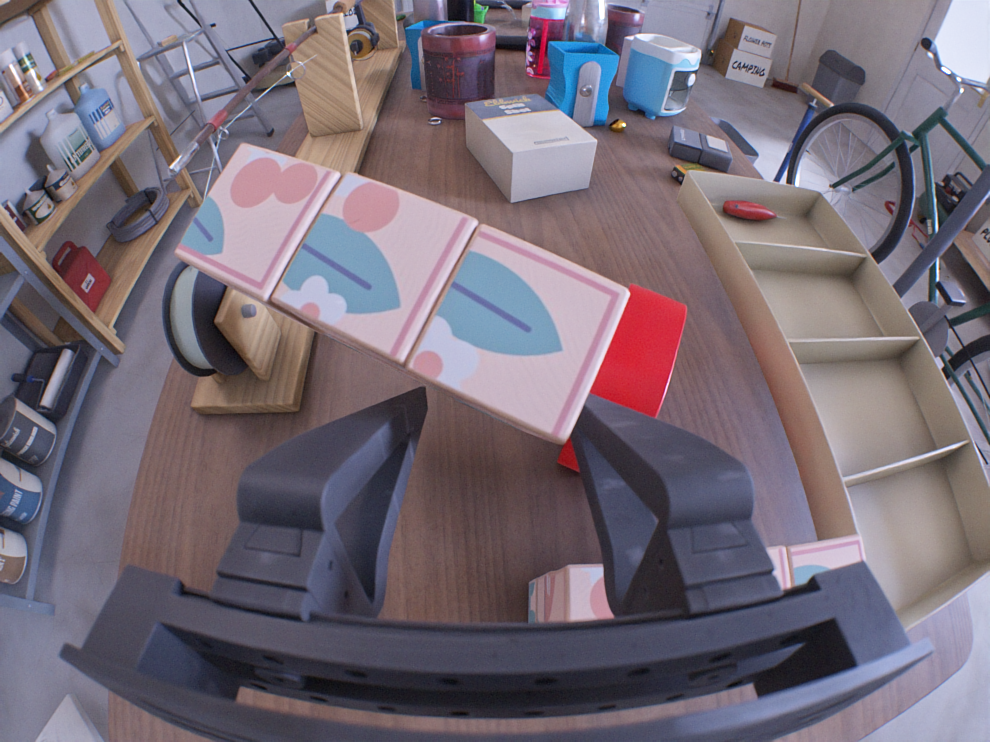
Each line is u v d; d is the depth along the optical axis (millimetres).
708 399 318
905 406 231
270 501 70
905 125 2035
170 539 247
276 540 68
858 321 275
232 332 250
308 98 468
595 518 113
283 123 2155
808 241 328
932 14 1340
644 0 2580
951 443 199
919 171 2033
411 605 237
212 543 249
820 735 171
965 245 1461
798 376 210
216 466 281
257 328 286
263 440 294
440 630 60
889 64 1957
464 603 239
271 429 300
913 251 1684
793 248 278
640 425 100
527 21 909
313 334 345
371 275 106
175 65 1690
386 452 105
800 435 209
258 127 2158
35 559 705
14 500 689
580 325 104
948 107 592
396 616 233
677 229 434
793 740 174
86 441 1029
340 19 383
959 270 1656
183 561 239
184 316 226
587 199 457
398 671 51
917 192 2107
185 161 209
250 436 296
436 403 315
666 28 2820
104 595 781
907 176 807
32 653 624
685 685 65
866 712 173
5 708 485
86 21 941
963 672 600
